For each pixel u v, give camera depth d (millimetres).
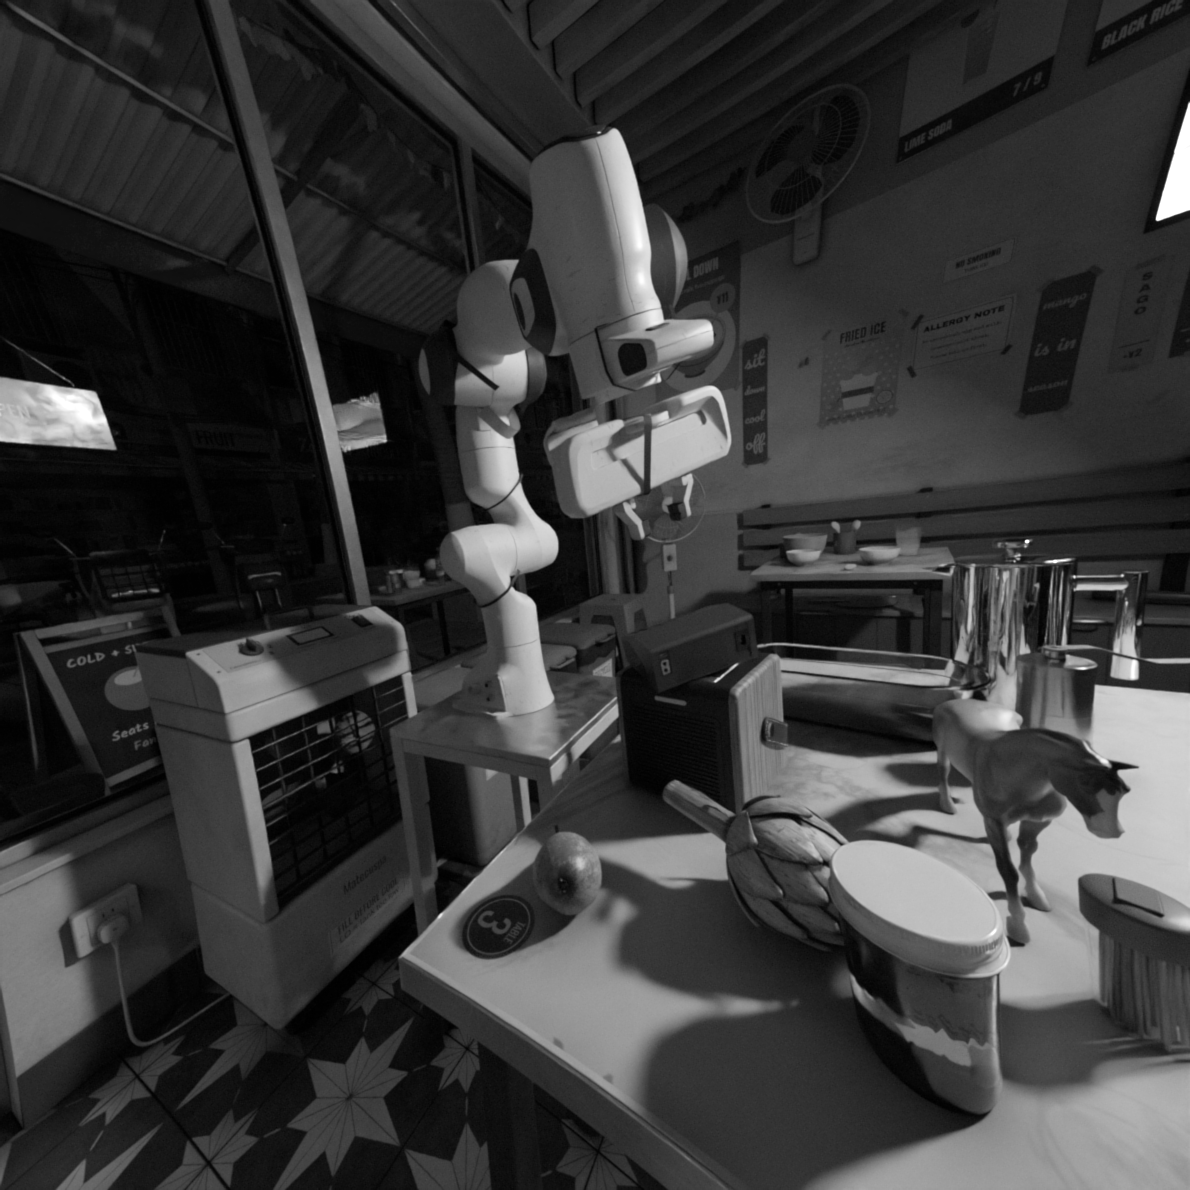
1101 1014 346
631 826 522
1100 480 2198
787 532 2791
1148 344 2126
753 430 2829
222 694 981
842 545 2210
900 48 2234
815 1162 281
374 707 1304
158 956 1259
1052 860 458
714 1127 293
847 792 553
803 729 693
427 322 3941
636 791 581
